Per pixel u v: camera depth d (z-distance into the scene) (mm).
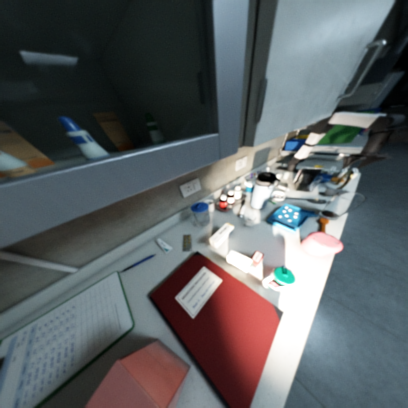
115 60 204
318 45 178
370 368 654
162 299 355
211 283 375
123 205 417
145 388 171
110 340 308
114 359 285
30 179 66
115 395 166
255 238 513
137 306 364
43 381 267
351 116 586
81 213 89
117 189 97
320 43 179
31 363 291
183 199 606
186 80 148
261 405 222
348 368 661
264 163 1048
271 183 487
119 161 88
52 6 124
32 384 266
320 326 796
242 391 224
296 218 556
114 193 97
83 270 420
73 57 211
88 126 266
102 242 435
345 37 222
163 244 521
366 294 900
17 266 313
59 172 71
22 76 193
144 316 343
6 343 325
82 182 81
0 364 293
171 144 109
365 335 746
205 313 319
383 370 646
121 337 312
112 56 202
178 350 286
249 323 295
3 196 62
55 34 159
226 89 116
